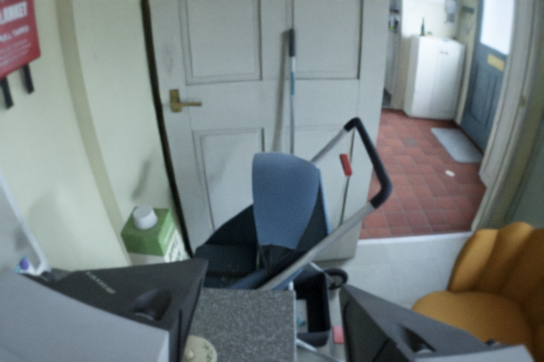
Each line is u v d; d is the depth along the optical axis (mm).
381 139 3082
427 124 3378
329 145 1125
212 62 1220
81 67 736
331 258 1840
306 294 1483
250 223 1304
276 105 1327
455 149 2895
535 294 897
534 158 1464
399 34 3262
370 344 83
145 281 83
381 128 3285
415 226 2049
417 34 3169
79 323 50
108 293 68
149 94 1237
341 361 1189
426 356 62
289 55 1190
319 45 1203
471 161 2702
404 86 3568
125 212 1033
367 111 1358
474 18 2695
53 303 52
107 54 870
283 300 615
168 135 1371
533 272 921
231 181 1521
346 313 112
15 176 563
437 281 1639
